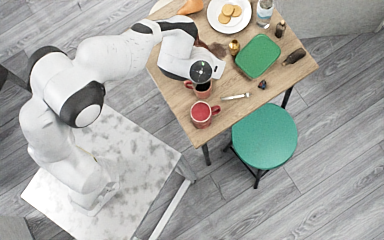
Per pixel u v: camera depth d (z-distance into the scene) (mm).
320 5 1992
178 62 1130
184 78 1172
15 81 2221
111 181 1383
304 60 1527
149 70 1575
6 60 2488
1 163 2315
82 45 876
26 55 2484
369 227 2042
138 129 1501
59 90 838
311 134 2193
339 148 2159
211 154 2215
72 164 1087
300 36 2311
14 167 2302
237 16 1591
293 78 1512
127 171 1463
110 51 884
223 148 2218
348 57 2288
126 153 1481
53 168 1098
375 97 2214
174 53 1129
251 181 2157
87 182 1084
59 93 837
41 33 2515
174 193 2178
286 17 2090
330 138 2178
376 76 2244
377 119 2181
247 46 1498
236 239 2087
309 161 2156
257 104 1499
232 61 1553
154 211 2163
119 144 1493
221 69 1270
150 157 1469
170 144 2252
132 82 2371
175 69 1140
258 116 1783
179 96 1535
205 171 2194
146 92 2347
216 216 2126
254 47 1495
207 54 1176
